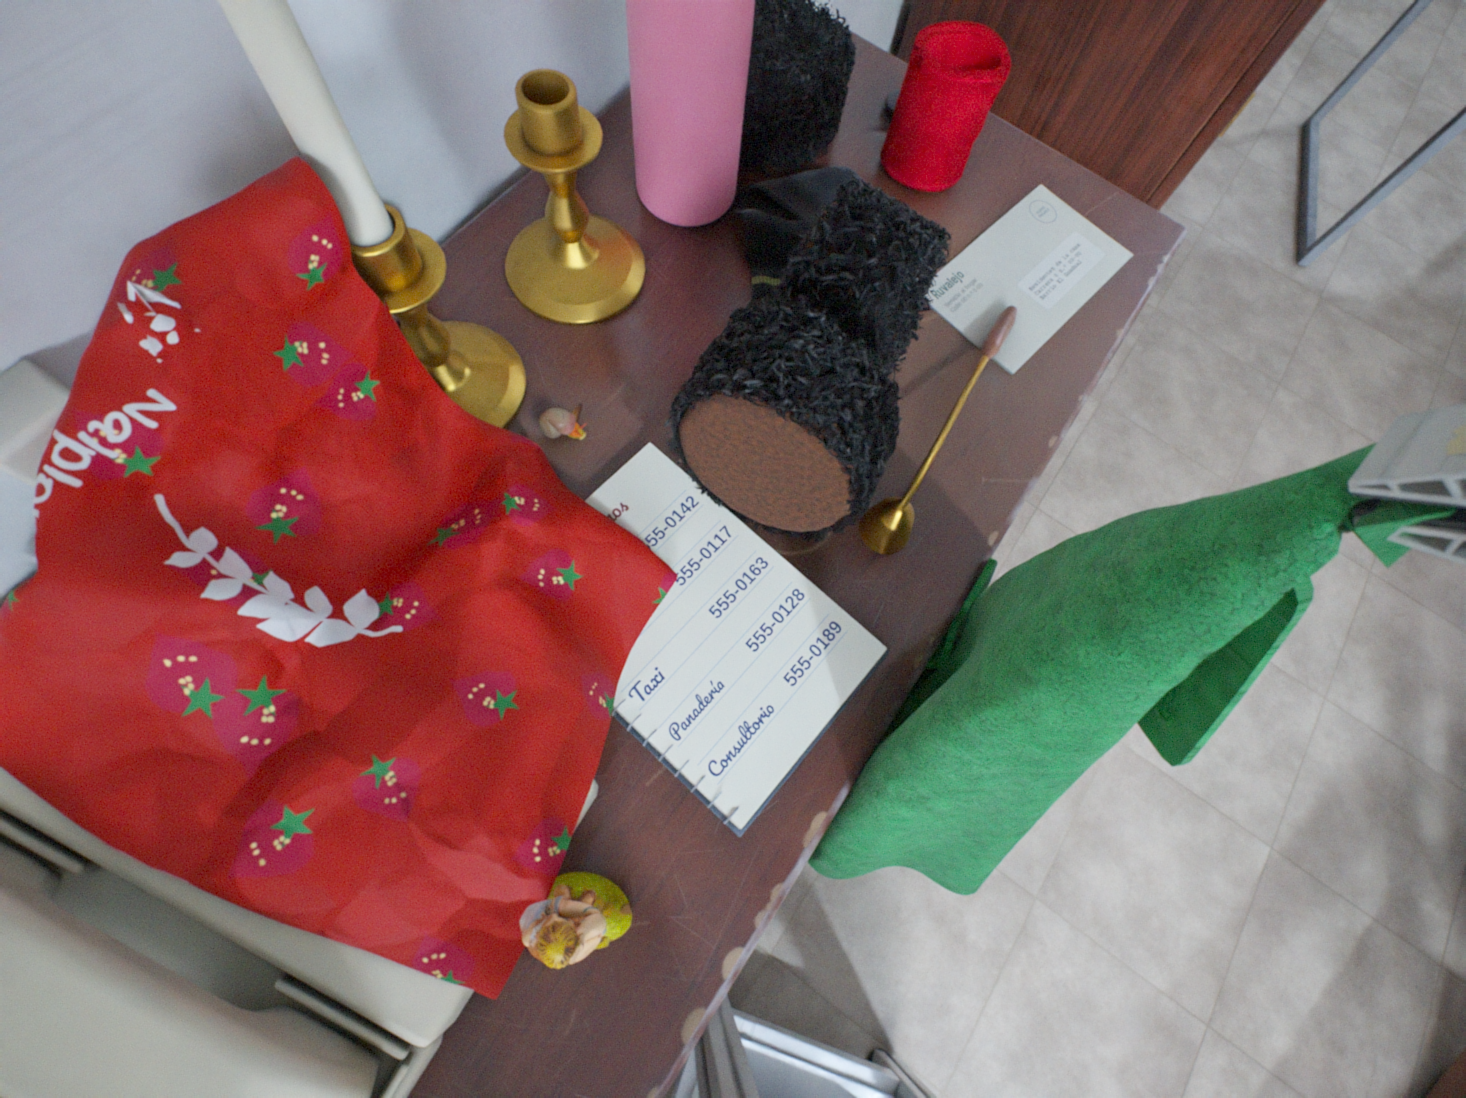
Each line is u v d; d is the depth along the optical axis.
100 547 0.244
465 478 0.359
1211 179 1.661
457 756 0.291
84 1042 0.227
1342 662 1.257
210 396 0.259
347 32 0.346
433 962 0.279
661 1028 0.320
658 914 0.336
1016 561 1.259
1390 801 1.177
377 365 0.322
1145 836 1.114
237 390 0.267
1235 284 1.551
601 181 0.489
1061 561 0.266
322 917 0.269
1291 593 0.192
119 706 0.265
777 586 0.388
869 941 1.021
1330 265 1.603
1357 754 1.200
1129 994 1.033
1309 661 1.251
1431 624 1.304
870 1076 0.844
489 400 0.408
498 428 0.378
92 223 0.304
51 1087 0.223
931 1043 0.984
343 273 0.294
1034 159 0.543
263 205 0.254
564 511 0.353
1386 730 1.221
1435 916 1.119
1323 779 1.178
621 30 0.504
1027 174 0.536
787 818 0.357
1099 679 0.233
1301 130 1.758
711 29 0.360
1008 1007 1.010
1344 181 1.708
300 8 0.323
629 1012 0.321
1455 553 0.146
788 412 0.311
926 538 0.420
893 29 0.919
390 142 0.401
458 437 0.368
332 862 0.268
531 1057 0.311
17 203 0.279
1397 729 1.223
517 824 0.292
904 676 0.389
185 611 0.259
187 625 0.262
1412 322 1.568
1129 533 0.227
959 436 0.448
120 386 0.240
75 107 0.277
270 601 0.278
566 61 0.477
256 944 0.268
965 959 1.026
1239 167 1.686
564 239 0.425
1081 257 0.510
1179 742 0.240
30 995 0.226
